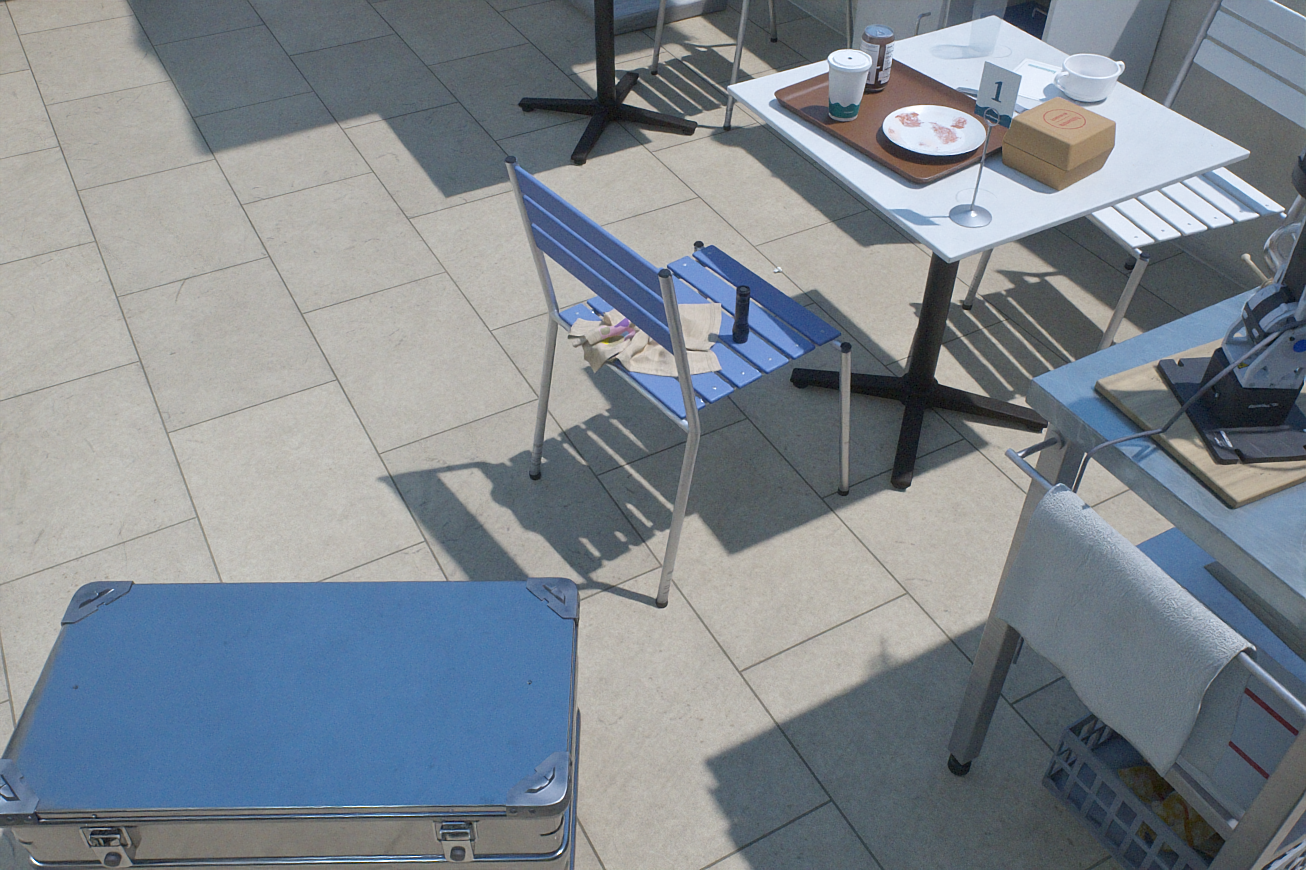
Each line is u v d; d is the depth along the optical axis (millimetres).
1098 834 1938
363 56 4124
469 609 1861
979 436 2675
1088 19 2892
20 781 1640
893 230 3310
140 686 1755
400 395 2779
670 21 4332
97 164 3565
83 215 3355
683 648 2233
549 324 2330
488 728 1700
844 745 2078
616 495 2534
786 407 2749
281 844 1695
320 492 2540
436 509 2503
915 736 2092
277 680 1762
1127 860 1900
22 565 2388
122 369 2848
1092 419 1406
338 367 2856
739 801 1997
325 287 3102
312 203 3409
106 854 1660
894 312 3024
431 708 1725
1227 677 1306
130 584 1896
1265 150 2916
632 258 1842
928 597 2327
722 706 2137
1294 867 1859
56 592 2336
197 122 3763
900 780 2028
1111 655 1391
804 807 1989
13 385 2803
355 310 3027
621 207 3399
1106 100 2307
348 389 2795
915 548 2422
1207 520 1286
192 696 1741
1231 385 1339
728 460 2616
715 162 3590
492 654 1796
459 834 1679
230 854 1713
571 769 1670
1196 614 1274
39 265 3170
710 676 2186
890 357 2888
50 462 2609
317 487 2551
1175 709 1331
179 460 2614
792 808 1988
